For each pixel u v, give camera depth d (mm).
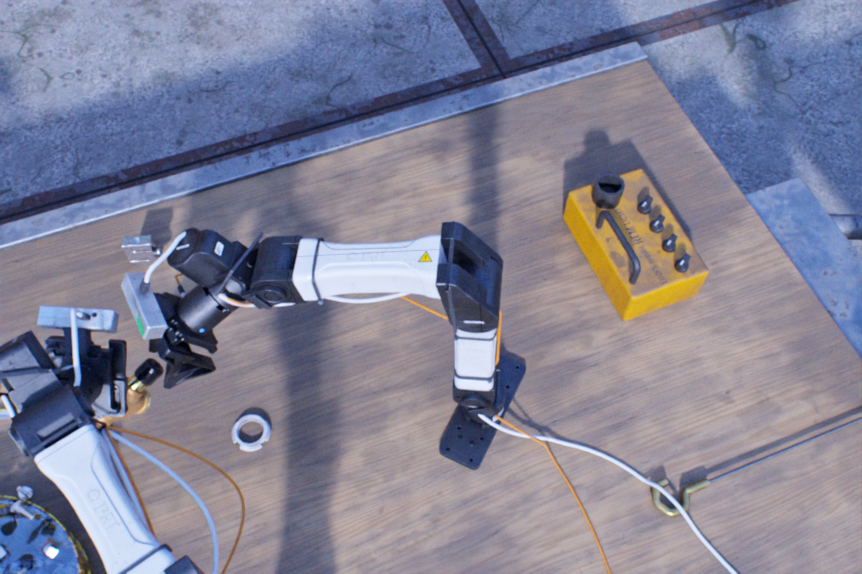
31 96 2470
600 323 1539
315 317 1535
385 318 1537
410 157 1720
